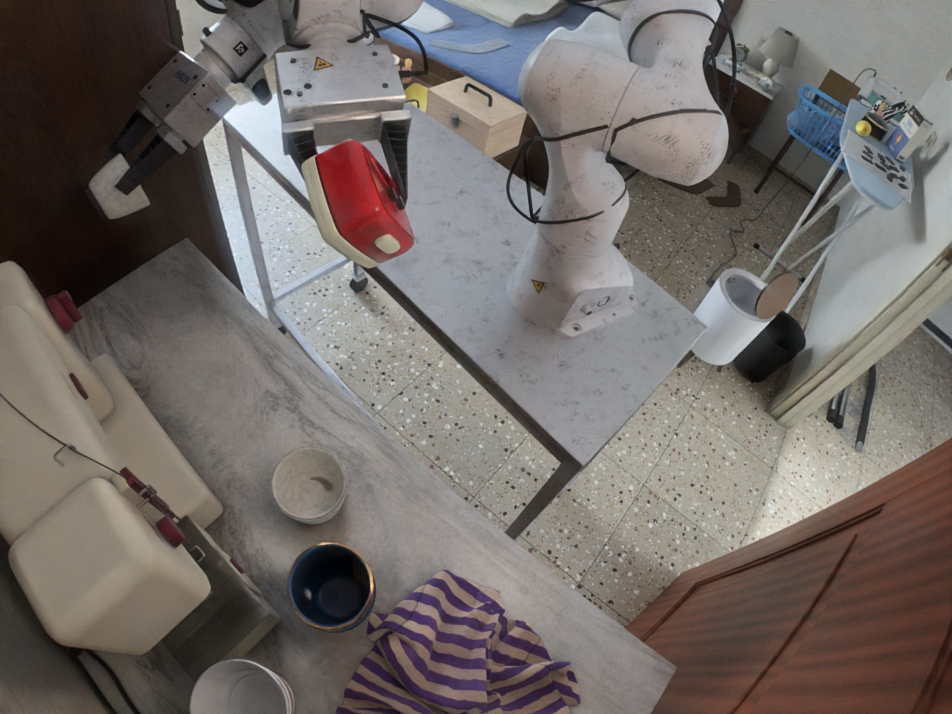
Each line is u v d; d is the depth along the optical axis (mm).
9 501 240
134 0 534
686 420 1735
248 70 574
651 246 2260
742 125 2653
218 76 559
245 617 412
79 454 271
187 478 476
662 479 1585
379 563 533
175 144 541
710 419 1755
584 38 2227
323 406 631
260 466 570
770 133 2867
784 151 2518
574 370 728
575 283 698
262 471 567
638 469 1593
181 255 731
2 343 298
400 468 602
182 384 610
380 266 781
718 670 643
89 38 517
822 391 1577
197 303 685
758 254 2404
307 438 602
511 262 833
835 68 2351
